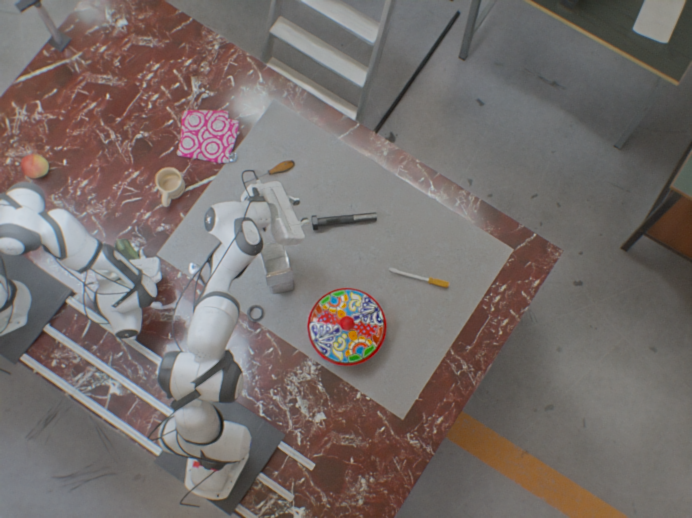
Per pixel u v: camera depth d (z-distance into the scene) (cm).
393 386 319.4
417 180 338.5
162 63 349.4
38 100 345.1
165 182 336.2
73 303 323.9
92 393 318.1
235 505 306.6
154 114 344.2
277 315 325.3
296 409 317.3
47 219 269.2
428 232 333.5
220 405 314.8
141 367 320.5
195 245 331.5
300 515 308.5
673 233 385.0
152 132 342.4
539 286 328.9
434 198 336.8
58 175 337.8
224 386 248.2
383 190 337.3
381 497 310.2
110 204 335.2
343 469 312.4
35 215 269.4
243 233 266.7
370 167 339.5
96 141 341.3
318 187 337.4
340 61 386.0
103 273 312.4
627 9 359.4
